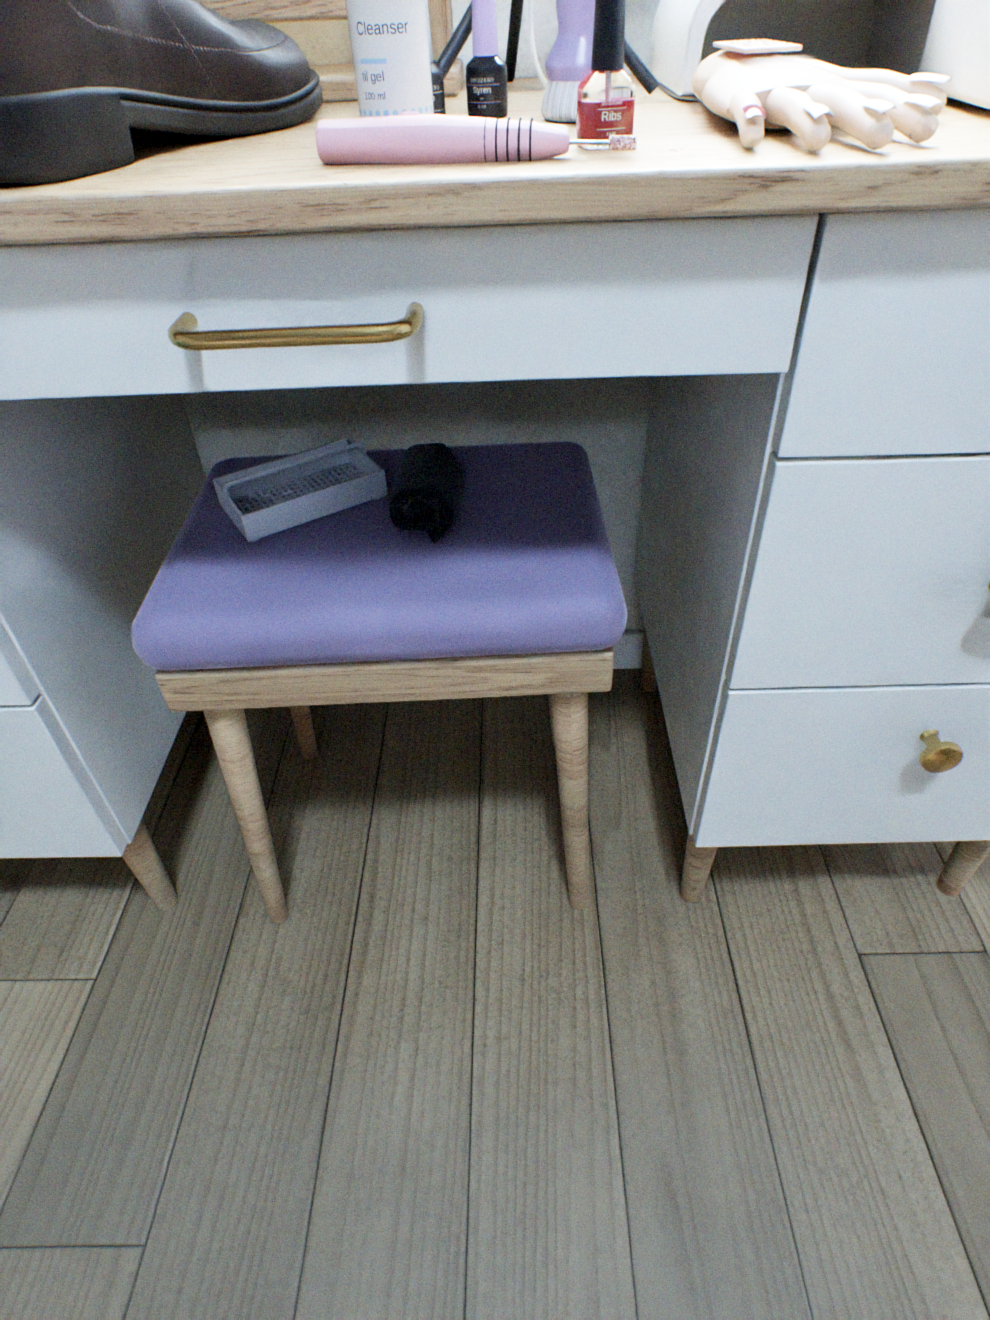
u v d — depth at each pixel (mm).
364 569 651
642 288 426
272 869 847
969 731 651
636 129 466
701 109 522
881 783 695
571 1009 818
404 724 1140
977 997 809
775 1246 659
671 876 933
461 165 396
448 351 449
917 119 384
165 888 903
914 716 639
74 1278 662
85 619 718
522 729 1124
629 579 1114
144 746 825
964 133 414
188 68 461
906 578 550
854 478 499
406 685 660
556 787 1042
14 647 618
